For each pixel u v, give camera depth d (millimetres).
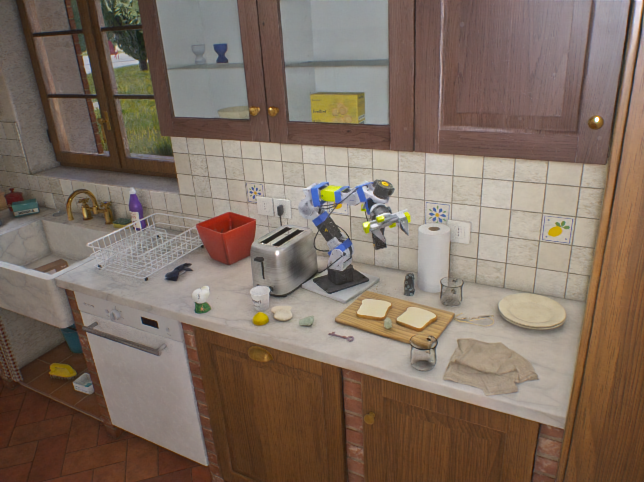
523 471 1403
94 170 3033
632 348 960
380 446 1631
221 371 1880
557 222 1693
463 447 1474
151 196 2591
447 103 1399
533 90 1280
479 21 1280
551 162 1634
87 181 2822
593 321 977
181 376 2029
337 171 2021
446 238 1801
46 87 2948
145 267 2215
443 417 1476
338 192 1785
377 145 1536
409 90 1429
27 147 3000
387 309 1729
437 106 1408
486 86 1330
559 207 1674
